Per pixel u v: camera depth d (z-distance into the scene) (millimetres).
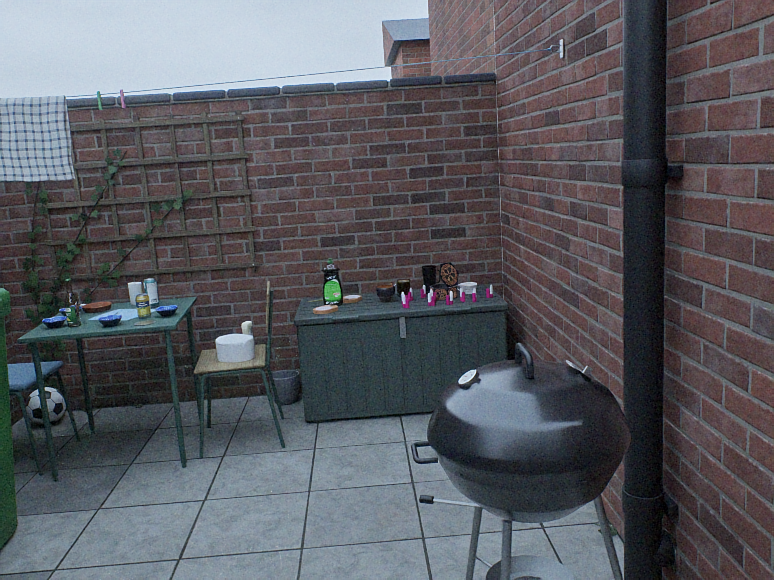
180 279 4222
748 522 1663
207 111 4052
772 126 1455
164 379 4334
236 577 2468
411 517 2795
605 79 2370
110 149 4063
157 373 4321
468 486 1583
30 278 4140
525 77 3425
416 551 2556
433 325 3774
